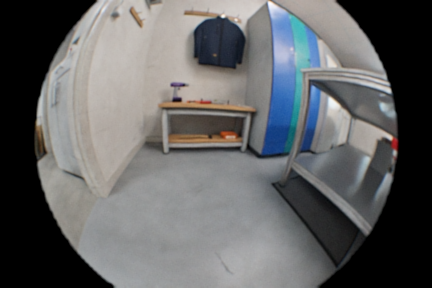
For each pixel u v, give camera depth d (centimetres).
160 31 82.0
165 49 93.6
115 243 17.8
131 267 11.3
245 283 13.4
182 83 102.8
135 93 85.9
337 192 26.1
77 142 24.8
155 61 96.0
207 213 48.0
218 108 98.8
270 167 92.4
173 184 65.1
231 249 29.6
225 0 75.8
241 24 97.3
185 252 26.6
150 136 121.6
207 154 109.2
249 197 59.7
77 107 21.3
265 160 104.6
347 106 64.6
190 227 39.0
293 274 10.9
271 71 80.5
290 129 101.2
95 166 34.3
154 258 20.1
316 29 95.7
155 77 102.7
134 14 30.8
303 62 80.0
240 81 125.7
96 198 33.5
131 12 26.5
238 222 43.3
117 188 48.4
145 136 120.0
